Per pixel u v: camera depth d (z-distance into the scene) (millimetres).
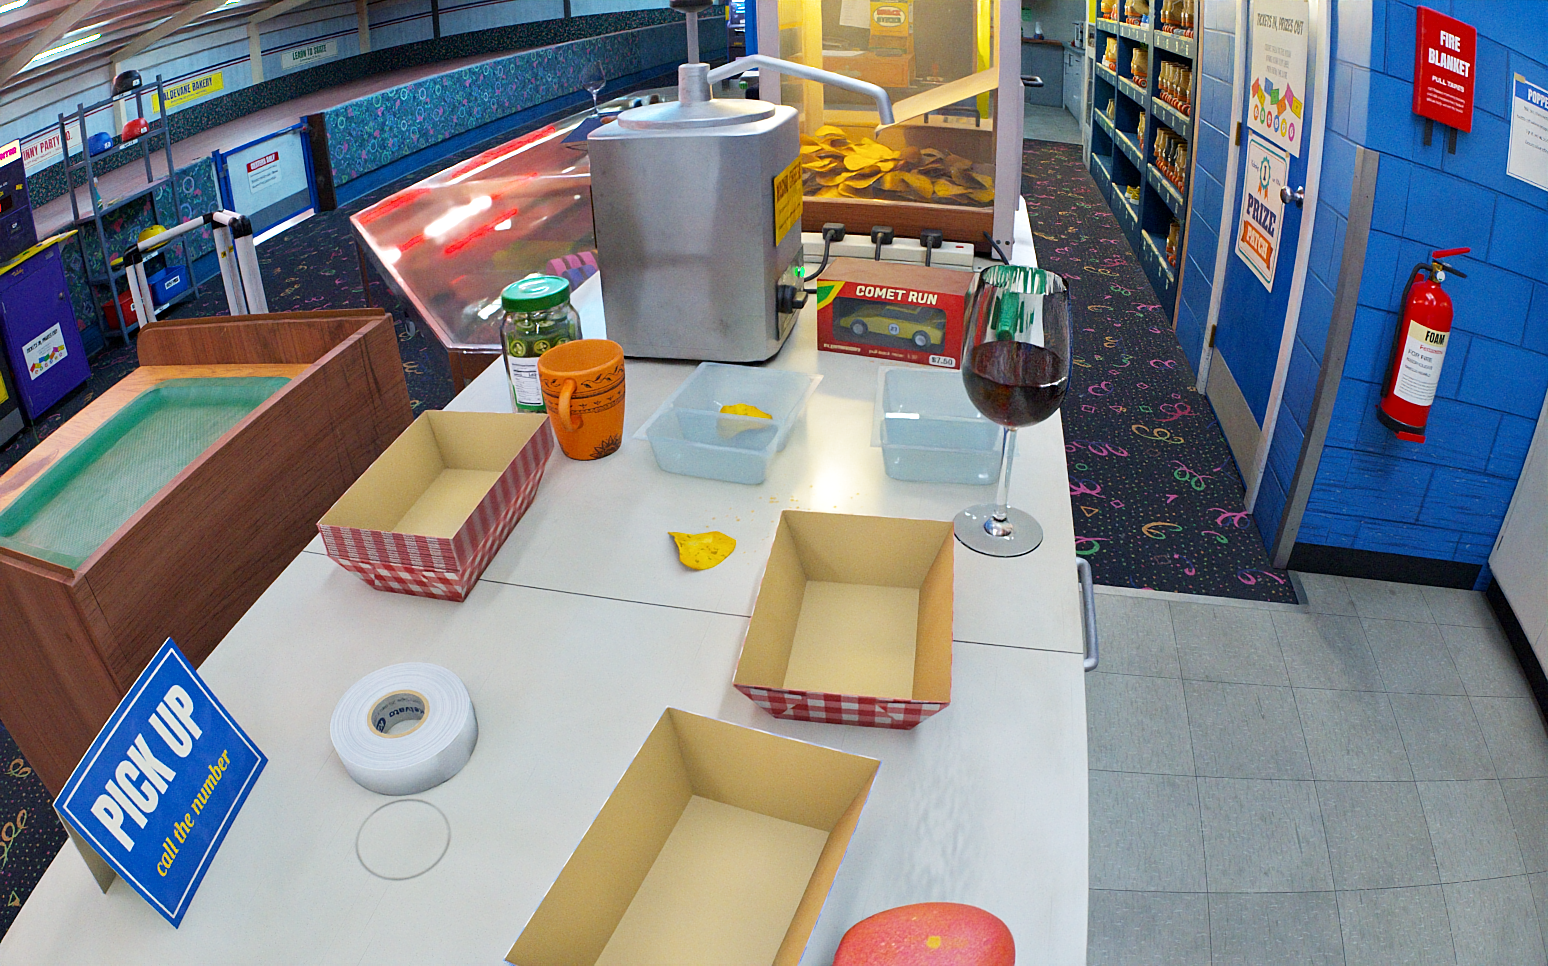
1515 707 1670
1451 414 1836
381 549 622
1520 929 1146
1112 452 2793
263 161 5788
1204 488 2601
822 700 522
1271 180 2272
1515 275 1562
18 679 748
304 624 642
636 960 416
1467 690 1757
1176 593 2182
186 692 469
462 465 771
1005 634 616
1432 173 1522
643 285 948
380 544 619
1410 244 1644
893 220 1303
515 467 693
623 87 12152
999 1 1068
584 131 2738
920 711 515
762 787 493
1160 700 1877
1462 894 1275
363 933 419
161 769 432
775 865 466
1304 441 2053
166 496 683
